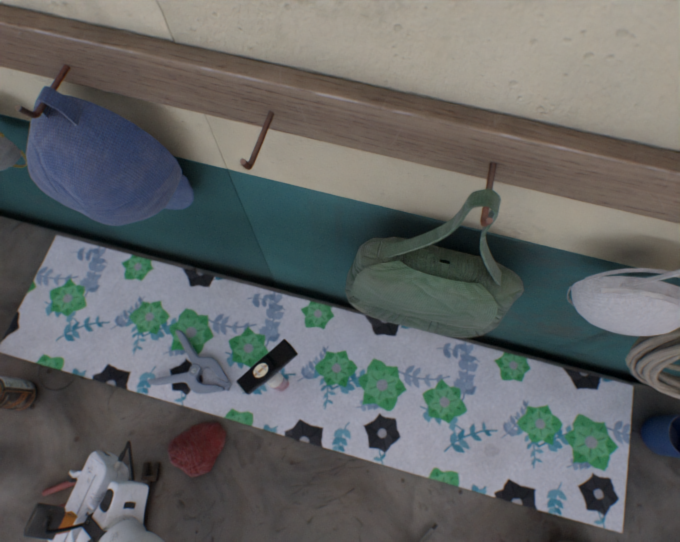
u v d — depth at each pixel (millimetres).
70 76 465
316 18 345
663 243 504
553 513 924
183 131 553
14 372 1016
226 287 1073
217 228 849
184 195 639
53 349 1028
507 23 307
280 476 950
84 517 732
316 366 1016
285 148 528
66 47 422
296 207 669
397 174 516
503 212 532
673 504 932
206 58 401
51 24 413
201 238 933
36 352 1026
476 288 545
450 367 1014
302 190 613
